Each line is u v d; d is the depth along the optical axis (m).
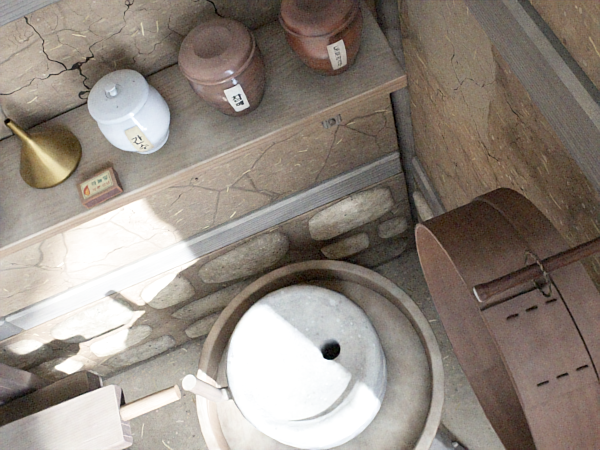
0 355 1.705
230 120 0.985
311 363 1.337
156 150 0.992
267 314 1.401
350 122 1.380
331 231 1.730
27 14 0.893
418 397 1.418
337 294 1.372
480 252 0.587
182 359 2.061
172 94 1.037
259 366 1.355
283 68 1.006
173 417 1.982
